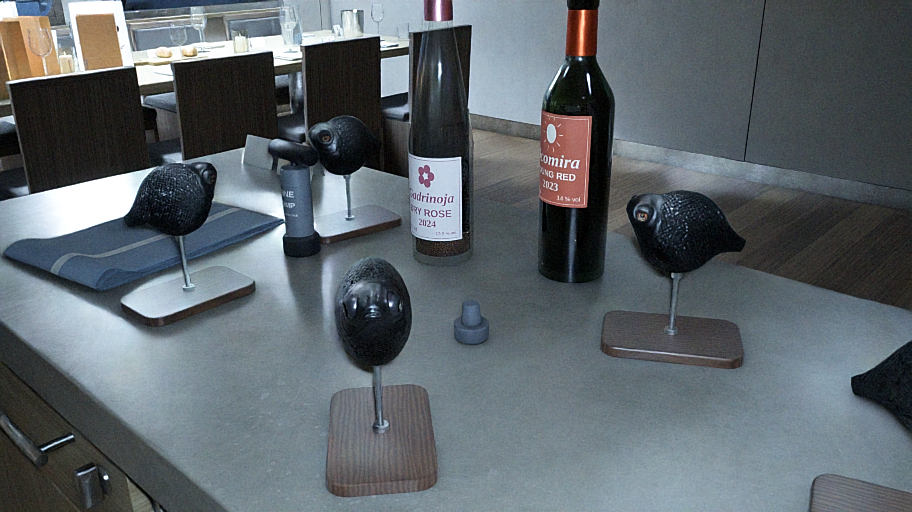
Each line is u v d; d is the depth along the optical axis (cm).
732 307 78.2
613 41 465.3
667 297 80.5
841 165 397.3
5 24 294.0
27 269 89.8
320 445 57.7
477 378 66.2
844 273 313.1
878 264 321.1
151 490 60.9
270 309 79.2
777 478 53.5
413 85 376.1
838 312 76.8
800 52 395.0
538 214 105.3
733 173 438.0
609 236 97.2
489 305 79.4
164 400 63.7
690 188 421.1
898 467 54.4
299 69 361.4
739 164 434.0
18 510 105.7
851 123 388.3
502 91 534.2
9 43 296.4
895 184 382.7
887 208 386.2
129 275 86.8
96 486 73.0
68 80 260.4
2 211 109.5
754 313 76.9
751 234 355.2
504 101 535.5
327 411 61.9
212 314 78.3
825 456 55.7
